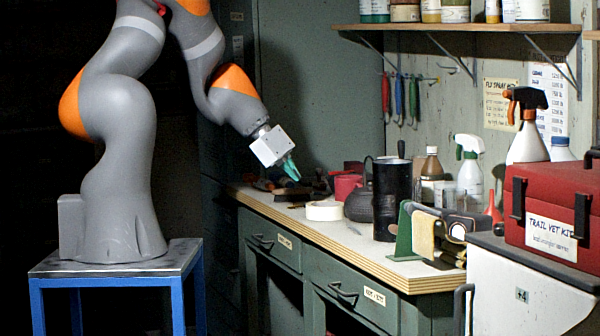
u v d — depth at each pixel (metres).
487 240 2.082
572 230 1.807
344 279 2.708
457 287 2.150
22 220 6.483
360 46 3.692
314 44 3.660
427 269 2.324
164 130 6.337
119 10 2.655
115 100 2.490
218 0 3.998
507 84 2.852
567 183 1.807
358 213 2.849
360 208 2.843
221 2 3.966
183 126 6.352
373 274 2.451
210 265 4.647
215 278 4.582
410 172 2.545
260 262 3.866
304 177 3.736
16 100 6.838
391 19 3.160
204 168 4.554
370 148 3.799
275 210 3.158
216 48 2.801
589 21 2.410
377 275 2.428
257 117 2.911
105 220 2.570
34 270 2.559
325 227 2.840
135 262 2.576
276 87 3.677
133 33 2.584
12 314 5.673
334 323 3.952
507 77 2.848
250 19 3.623
